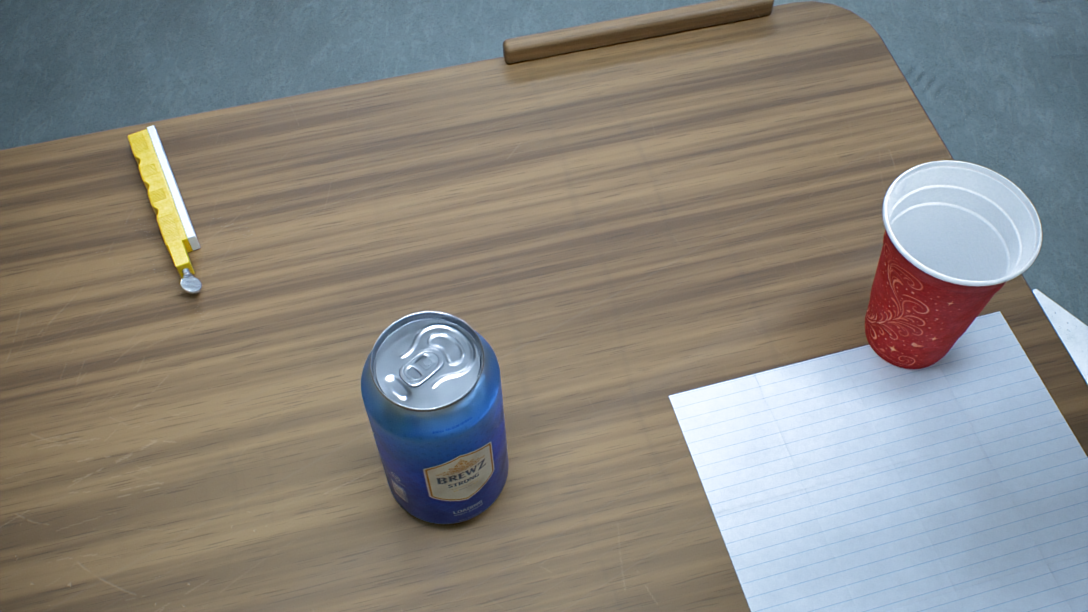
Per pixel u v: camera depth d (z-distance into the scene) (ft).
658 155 2.436
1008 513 1.968
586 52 2.614
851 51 2.609
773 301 2.222
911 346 2.050
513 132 2.477
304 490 2.004
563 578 1.910
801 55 2.603
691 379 2.125
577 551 1.937
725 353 2.156
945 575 1.907
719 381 2.122
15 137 5.736
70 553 1.942
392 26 6.170
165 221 2.289
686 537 1.949
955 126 5.728
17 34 6.158
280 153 2.448
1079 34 6.093
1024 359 2.142
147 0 6.302
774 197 2.369
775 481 2.006
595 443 2.051
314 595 1.897
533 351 2.162
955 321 1.953
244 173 2.417
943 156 2.428
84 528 1.967
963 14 6.188
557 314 2.209
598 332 2.185
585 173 2.409
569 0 6.275
